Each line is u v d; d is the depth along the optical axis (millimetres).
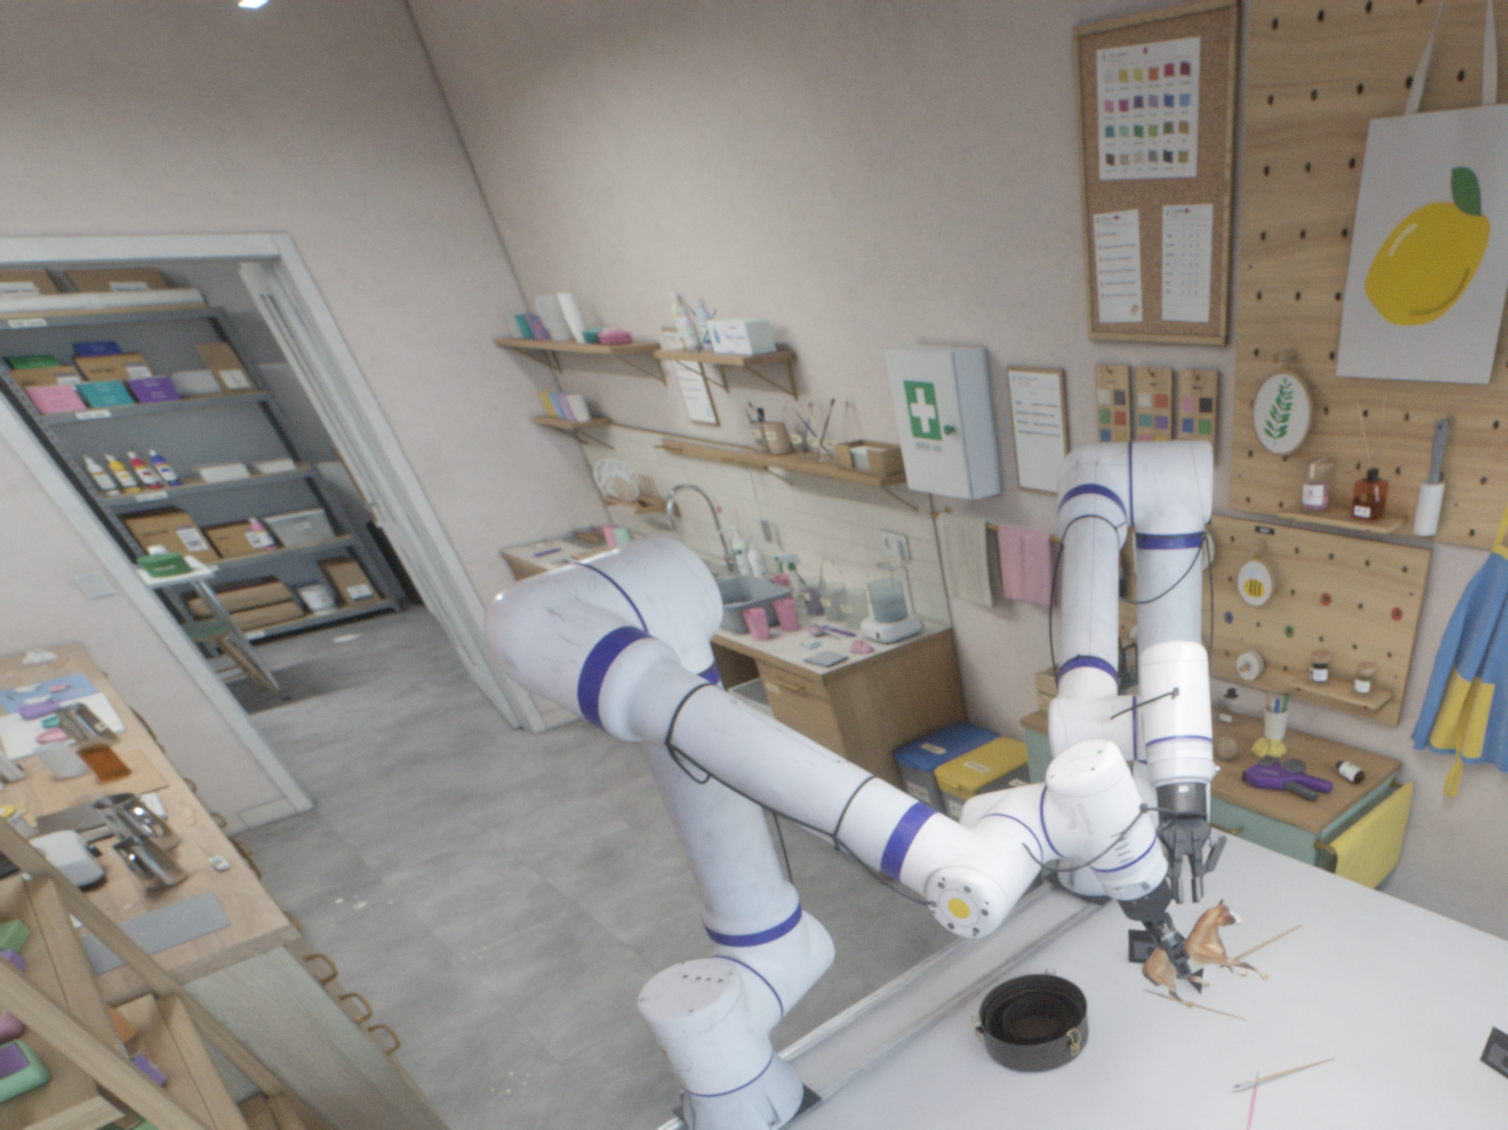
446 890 3677
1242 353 2048
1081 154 2061
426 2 3369
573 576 977
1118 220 2092
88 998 1317
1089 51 1934
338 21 3339
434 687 5447
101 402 5242
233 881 2085
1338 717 2453
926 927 3383
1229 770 2377
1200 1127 1499
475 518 4278
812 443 3085
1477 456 1848
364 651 5993
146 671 3669
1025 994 1723
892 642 3223
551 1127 2655
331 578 6410
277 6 3221
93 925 1672
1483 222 1608
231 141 3269
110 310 5079
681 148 2912
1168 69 1853
